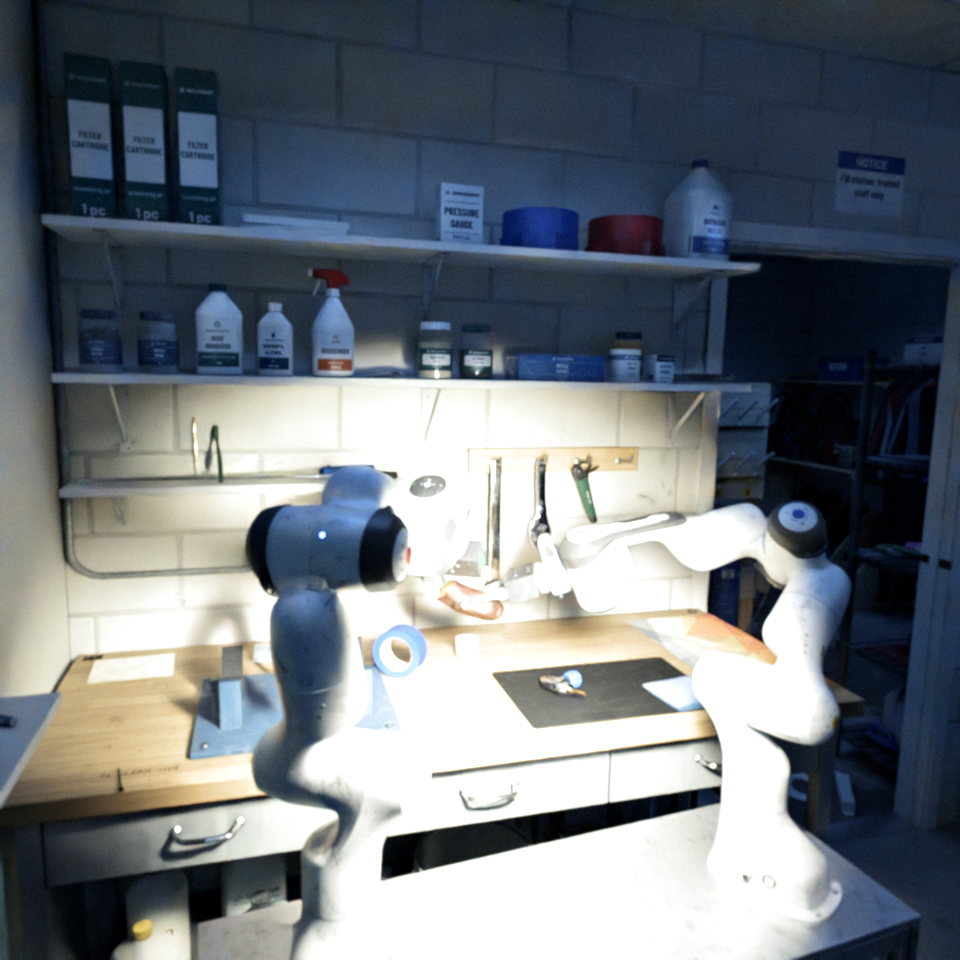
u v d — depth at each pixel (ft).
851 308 19.727
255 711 5.173
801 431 19.485
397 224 6.462
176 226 5.271
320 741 3.165
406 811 3.305
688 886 4.369
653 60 6.886
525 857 4.599
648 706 5.440
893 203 7.815
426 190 6.488
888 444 16.038
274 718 5.076
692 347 7.409
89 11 5.625
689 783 5.501
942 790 9.207
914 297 17.833
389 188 6.402
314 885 3.401
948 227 8.058
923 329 17.610
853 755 10.947
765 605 18.032
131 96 5.313
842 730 10.862
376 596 6.880
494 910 4.142
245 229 5.397
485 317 6.792
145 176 5.405
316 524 3.091
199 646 6.452
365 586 3.070
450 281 6.657
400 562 3.077
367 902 3.463
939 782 9.117
